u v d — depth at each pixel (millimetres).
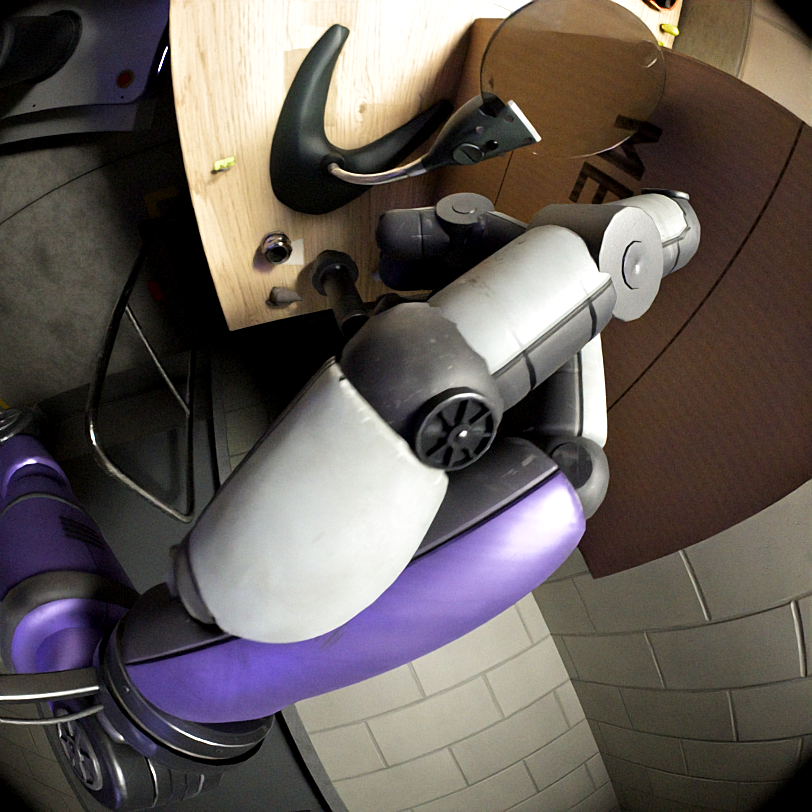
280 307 413
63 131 381
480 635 918
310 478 62
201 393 1505
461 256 138
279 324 1301
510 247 71
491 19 162
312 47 175
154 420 1389
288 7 134
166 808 382
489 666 856
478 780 600
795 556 211
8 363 883
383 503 62
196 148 216
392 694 790
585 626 742
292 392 1370
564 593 829
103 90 331
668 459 167
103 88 327
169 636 70
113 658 75
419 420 59
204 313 1105
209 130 208
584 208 67
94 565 151
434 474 66
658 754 370
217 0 103
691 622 405
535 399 89
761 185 69
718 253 109
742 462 116
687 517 154
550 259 63
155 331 1258
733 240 97
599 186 165
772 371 94
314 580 60
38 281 761
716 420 132
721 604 343
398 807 530
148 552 1057
